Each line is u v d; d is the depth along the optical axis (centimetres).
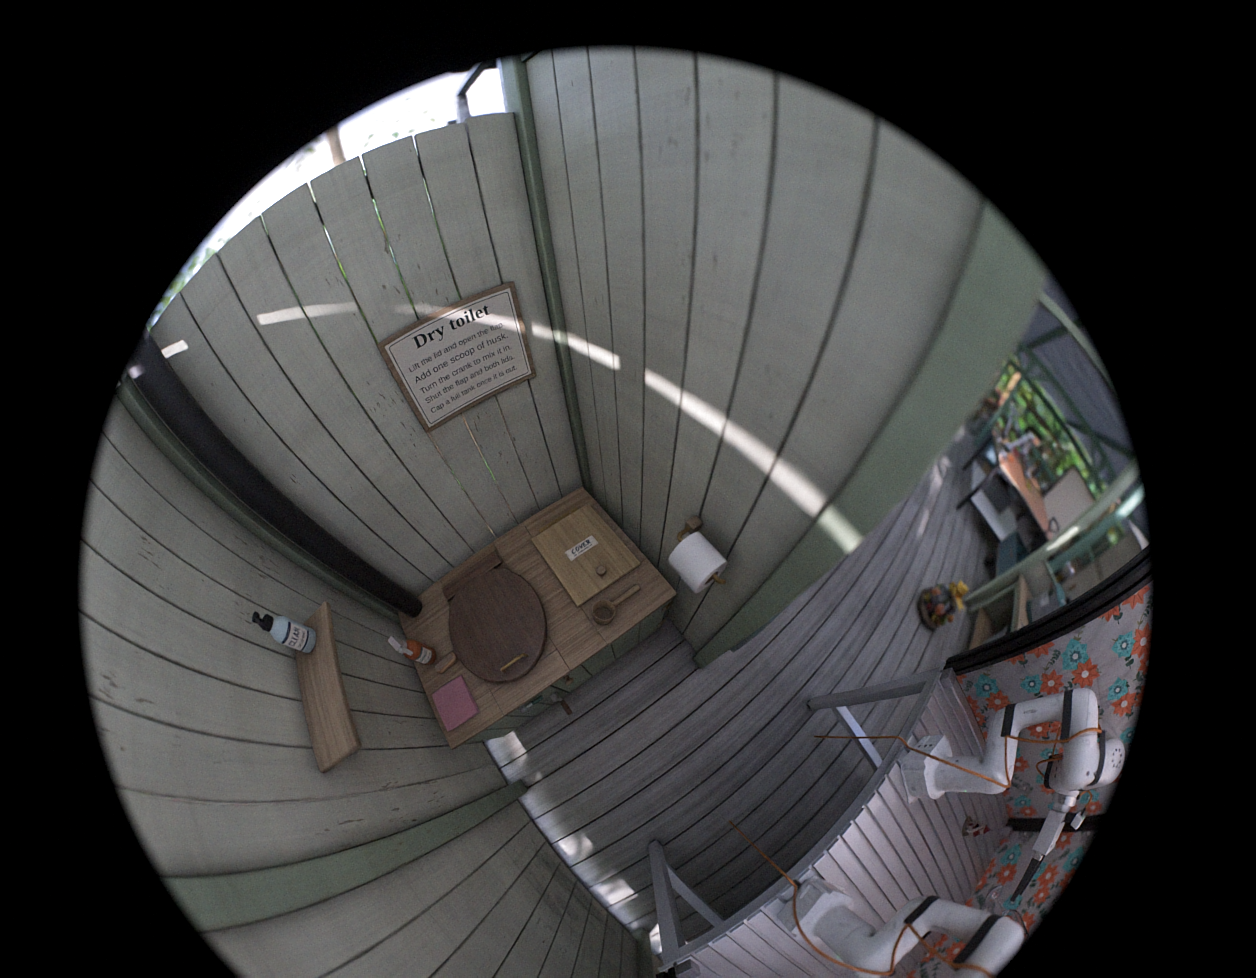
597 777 118.9
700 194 15.1
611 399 70.8
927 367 12.6
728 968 27.0
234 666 24.7
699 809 110.1
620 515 118.6
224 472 22.4
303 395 33.9
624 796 114.9
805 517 43.0
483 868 57.8
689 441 57.3
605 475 106.8
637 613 100.1
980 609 114.2
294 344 23.7
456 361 55.4
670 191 16.6
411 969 15.2
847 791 103.1
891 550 154.8
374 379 45.3
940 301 7.1
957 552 151.0
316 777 32.9
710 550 66.0
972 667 38.4
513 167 17.5
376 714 65.3
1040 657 18.4
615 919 87.3
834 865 35.3
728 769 116.5
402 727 73.4
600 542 109.4
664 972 28.1
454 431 72.4
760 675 132.4
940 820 31.8
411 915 27.2
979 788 19.2
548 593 104.5
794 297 20.5
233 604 28.9
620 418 73.6
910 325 11.9
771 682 130.6
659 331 42.0
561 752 124.0
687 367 43.7
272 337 18.0
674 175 13.7
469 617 98.1
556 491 120.8
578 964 44.5
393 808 47.9
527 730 128.4
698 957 29.7
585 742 125.5
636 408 64.8
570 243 36.6
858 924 17.9
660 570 116.3
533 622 96.5
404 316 38.2
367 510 69.9
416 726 80.8
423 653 89.3
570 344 67.1
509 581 102.9
